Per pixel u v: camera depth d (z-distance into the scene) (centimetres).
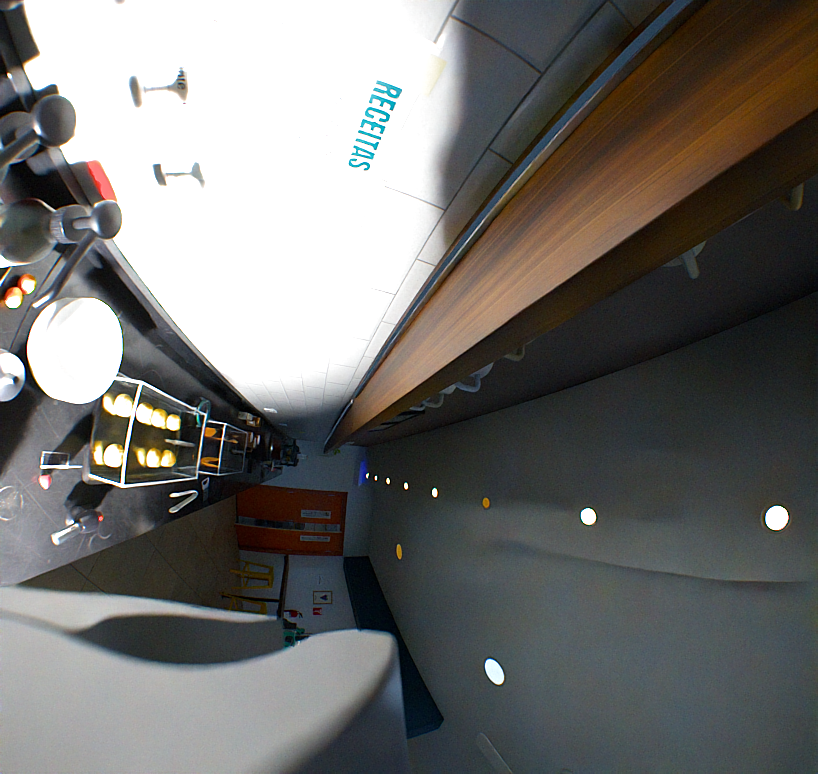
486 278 21.7
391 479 278.9
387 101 11.9
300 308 46.8
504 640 105.3
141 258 24.2
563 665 64.3
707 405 35.0
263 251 30.7
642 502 49.6
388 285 40.5
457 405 120.1
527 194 15.7
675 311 31.6
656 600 44.2
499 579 129.3
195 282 34.3
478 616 134.3
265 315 48.4
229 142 12.9
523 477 101.7
